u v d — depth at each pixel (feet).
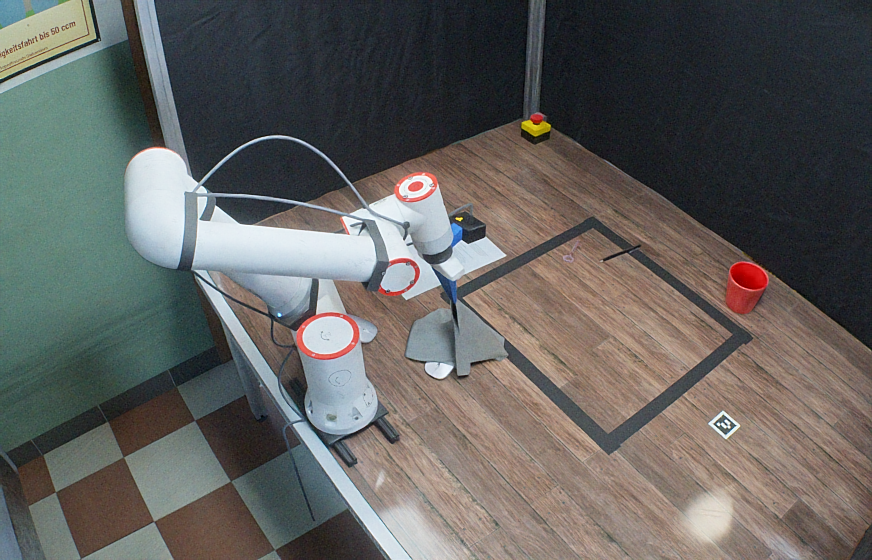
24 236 5.593
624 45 5.965
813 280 5.213
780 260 5.447
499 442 4.423
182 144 5.120
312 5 5.256
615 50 6.098
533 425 4.516
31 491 6.622
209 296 5.504
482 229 4.461
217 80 5.140
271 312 4.319
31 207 5.498
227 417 7.548
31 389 6.485
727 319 5.186
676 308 5.296
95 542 6.227
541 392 4.722
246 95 5.398
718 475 4.131
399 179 6.665
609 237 5.964
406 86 6.352
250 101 5.456
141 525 6.436
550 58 6.907
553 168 6.781
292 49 5.389
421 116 6.667
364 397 4.369
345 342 4.047
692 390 4.676
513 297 5.428
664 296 5.401
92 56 5.137
